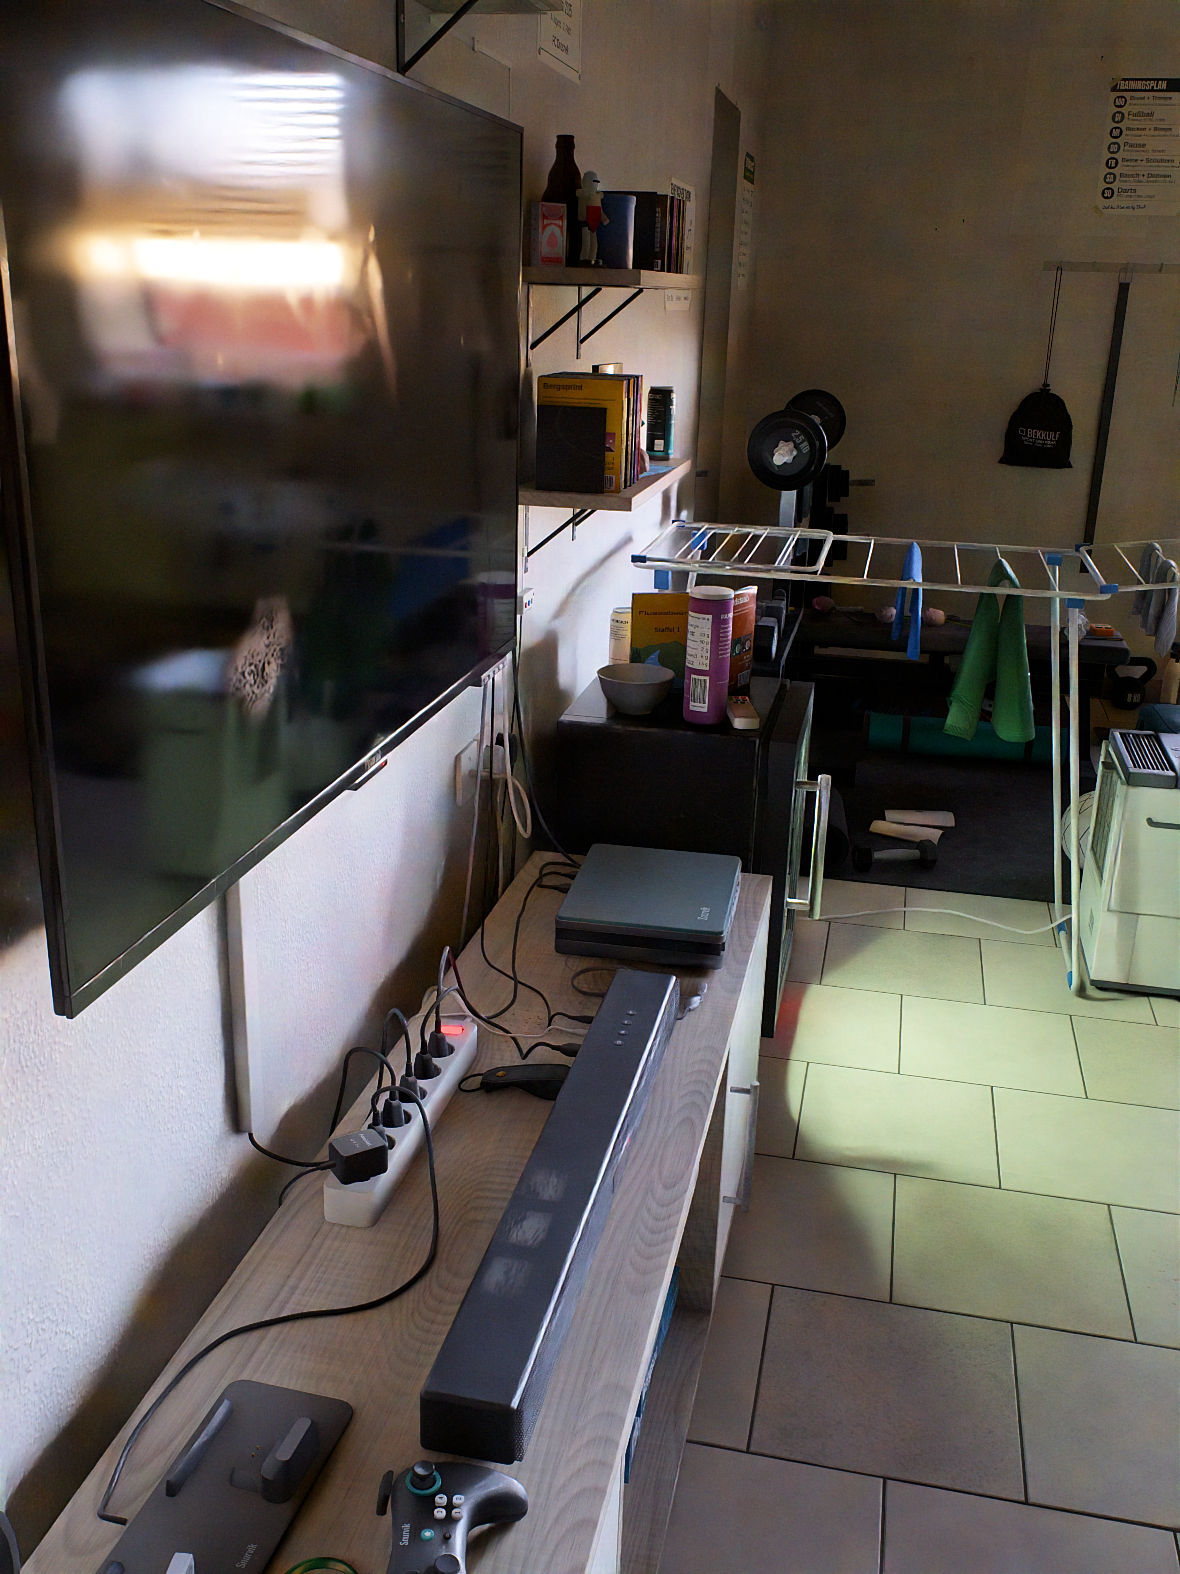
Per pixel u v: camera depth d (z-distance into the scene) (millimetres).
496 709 2349
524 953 2070
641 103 3002
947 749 4648
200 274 1026
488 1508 1091
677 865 2239
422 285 1478
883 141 5054
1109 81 4853
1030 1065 2825
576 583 2841
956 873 3747
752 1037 2285
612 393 2227
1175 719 4261
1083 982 3179
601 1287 1381
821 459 3941
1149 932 3065
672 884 2166
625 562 3325
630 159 2950
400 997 2002
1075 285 5067
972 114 4970
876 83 5003
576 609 2864
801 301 5274
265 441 1155
